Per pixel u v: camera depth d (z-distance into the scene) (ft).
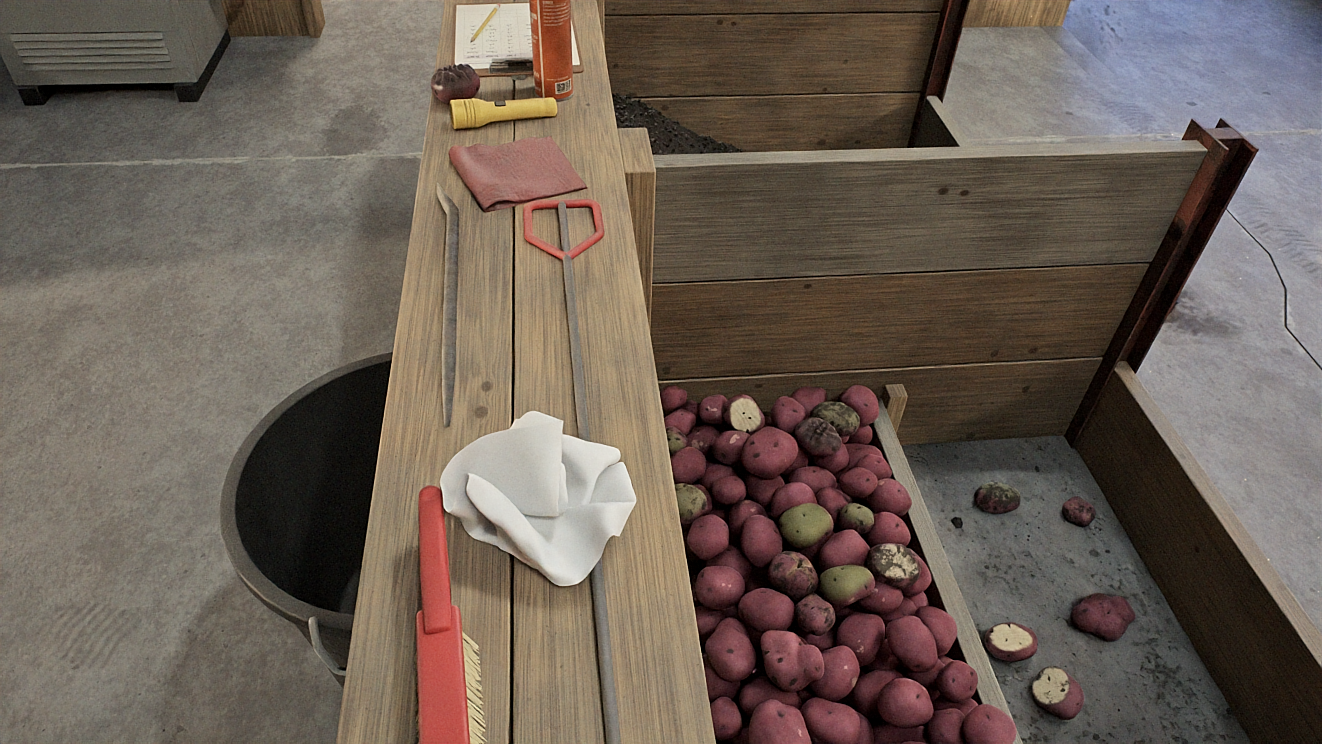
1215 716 5.123
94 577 5.524
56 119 9.501
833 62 8.584
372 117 9.765
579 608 2.645
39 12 9.122
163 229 8.152
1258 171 9.596
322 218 8.363
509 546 2.715
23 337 7.056
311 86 10.231
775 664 4.224
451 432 3.132
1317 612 5.647
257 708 4.963
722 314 5.479
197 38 9.863
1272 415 6.909
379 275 7.777
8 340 7.025
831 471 5.405
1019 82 10.937
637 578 2.727
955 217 5.166
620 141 4.750
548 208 4.146
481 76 5.082
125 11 9.208
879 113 9.010
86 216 8.256
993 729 4.033
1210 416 6.878
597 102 4.915
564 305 3.651
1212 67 11.441
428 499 2.610
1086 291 5.691
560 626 2.600
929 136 8.844
